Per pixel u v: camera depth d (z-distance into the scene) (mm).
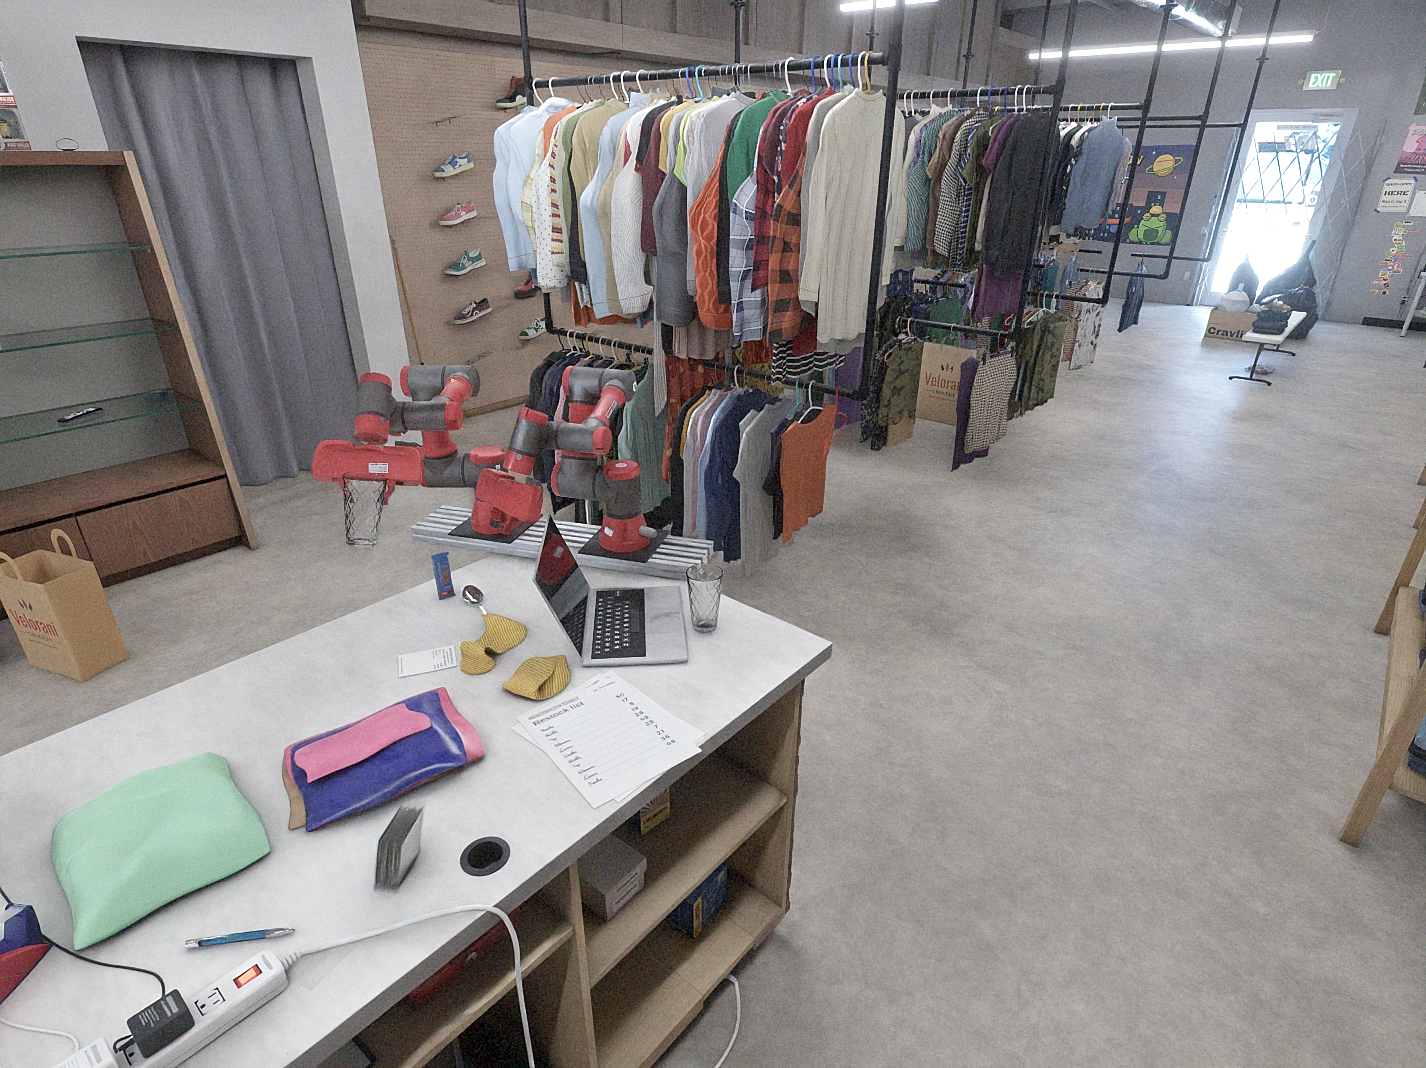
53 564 3044
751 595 3612
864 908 2110
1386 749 2175
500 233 5770
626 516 1913
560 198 3313
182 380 3796
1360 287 9704
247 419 4522
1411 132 8970
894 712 2858
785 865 1908
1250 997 1893
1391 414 6309
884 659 3160
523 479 4876
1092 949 2006
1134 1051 1776
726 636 1681
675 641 1640
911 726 2789
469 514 2140
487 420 5951
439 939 1026
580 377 1887
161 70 3783
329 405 4851
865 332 2826
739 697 1492
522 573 1925
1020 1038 1801
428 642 1650
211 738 1374
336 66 4109
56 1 3245
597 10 5478
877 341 5991
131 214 3487
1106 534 4234
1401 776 2243
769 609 3502
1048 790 2511
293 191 4360
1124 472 5079
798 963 1964
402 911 1063
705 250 2857
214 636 3266
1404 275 9406
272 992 947
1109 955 1991
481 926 1067
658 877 1597
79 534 3445
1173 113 10353
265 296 4435
